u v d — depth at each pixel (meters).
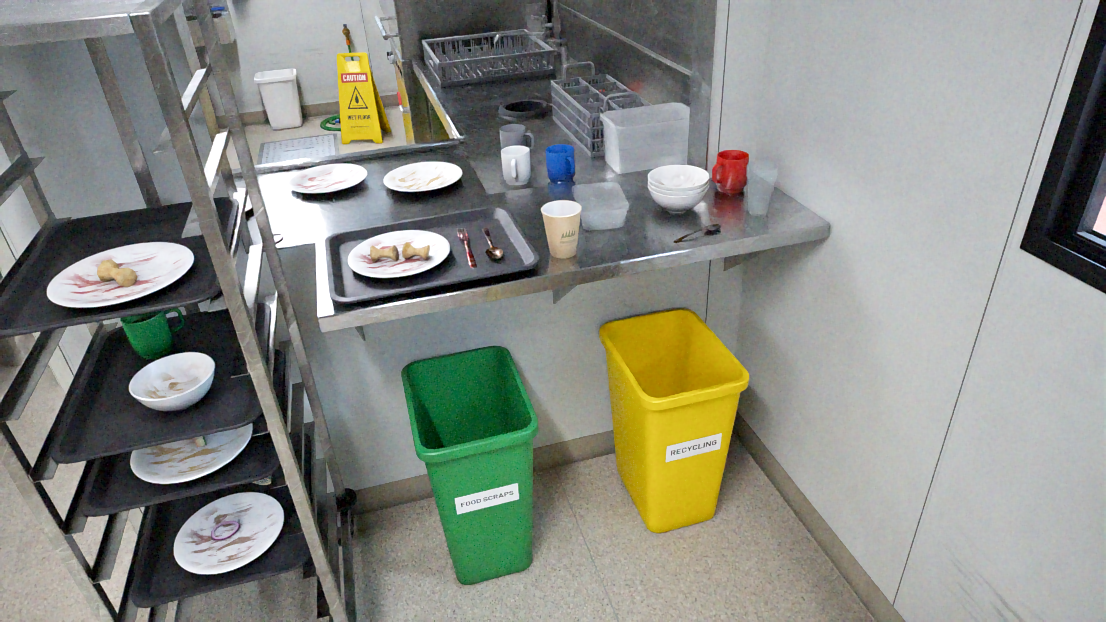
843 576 1.973
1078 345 1.162
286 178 2.226
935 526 1.576
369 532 2.189
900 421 1.623
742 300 2.243
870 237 1.603
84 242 1.421
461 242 1.726
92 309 1.196
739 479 2.299
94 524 2.270
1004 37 1.185
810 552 2.050
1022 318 1.256
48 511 1.250
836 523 1.962
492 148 2.367
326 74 5.791
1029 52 1.147
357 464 2.155
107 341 1.569
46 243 1.381
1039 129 1.154
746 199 1.864
